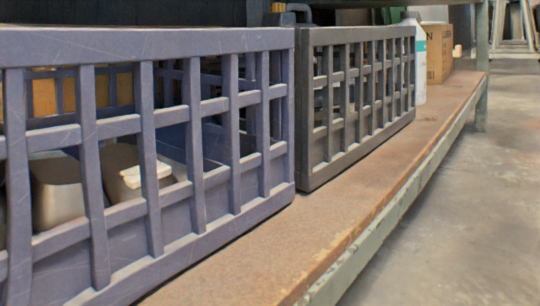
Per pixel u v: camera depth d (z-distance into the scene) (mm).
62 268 169
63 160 338
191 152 253
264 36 328
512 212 674
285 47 355
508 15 5118
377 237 334
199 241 244
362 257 304
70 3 819
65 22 805
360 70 483
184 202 248
